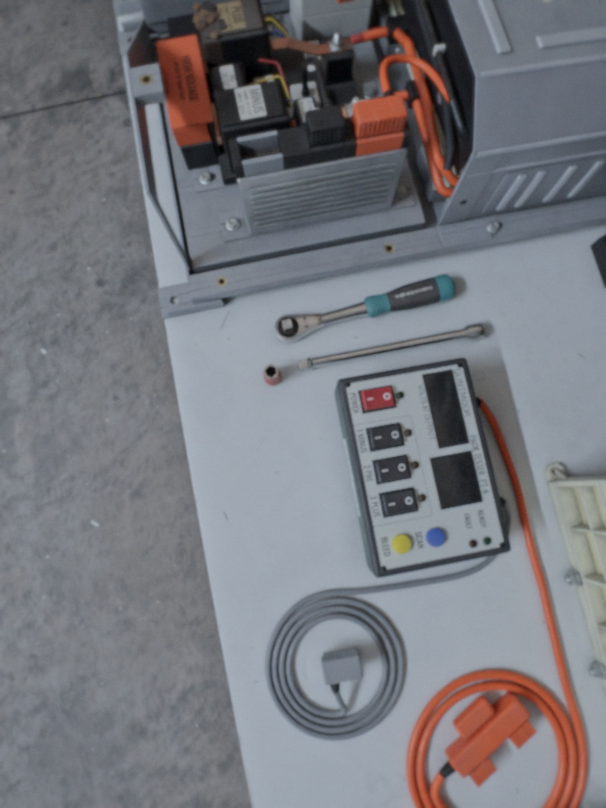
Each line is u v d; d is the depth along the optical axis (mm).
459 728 442
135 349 1309
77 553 1215
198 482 499
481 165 420
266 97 449
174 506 1237
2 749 1131
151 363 1303
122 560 1213
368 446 447
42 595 1196
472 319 532
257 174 419
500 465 504
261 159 403
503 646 473
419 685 466
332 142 404
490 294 538
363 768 453
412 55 457
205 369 520
